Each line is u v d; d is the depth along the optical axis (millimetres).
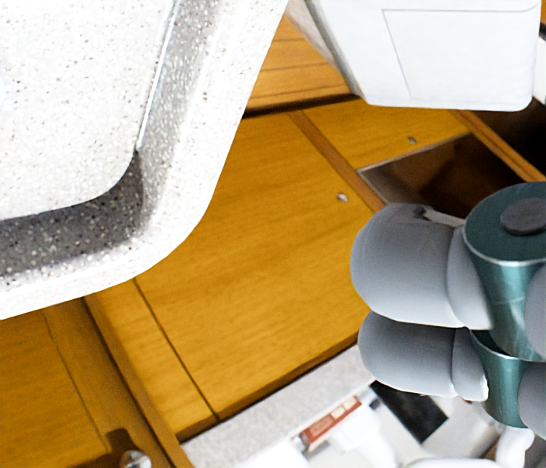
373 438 1239
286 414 905
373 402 1594
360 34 736
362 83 863
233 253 1213
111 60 190
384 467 1187
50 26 163
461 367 62
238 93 206
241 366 968
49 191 200
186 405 841
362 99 2111
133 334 913
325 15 709
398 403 1113
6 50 155
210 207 1302
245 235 1280
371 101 918
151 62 204
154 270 1065
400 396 1120
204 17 187
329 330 1145
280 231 1346
